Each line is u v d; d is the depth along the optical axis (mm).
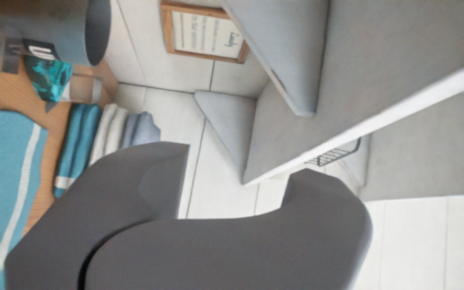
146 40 944
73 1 496
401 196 1005
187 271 81
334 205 121
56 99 709
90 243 85
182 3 747
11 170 657
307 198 122
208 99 1252
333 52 506
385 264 1234
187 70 1107
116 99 1290
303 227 104
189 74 1137
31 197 753
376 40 372
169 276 79
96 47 609
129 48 1006
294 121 659
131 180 114
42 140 754
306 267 88
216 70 1072
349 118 404
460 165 799
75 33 500
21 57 630
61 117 849
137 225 93
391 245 1249
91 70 996
